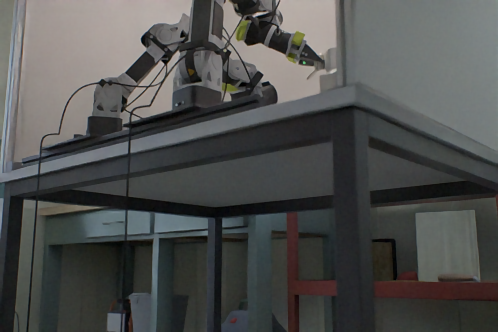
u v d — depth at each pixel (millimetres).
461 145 1019
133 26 1830
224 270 2783
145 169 1041
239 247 2738
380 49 802
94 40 1706
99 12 1734
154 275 2272
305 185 1456
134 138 1082
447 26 1026
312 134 793
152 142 1022
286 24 1908
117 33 1776
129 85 1298
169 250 2324
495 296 1455
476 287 1490
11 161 1400
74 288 3034
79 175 1192
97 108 1323
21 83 1475
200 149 947
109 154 1110
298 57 1412
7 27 2938
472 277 1586
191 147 963
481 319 1937
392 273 2039
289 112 814
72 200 1526
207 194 1626
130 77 1324
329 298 2251
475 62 1123
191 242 2914
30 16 1553
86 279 3097
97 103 1278
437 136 938
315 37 1815
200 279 2886
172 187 1494
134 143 1059
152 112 1845
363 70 754
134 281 3246
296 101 808
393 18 850
